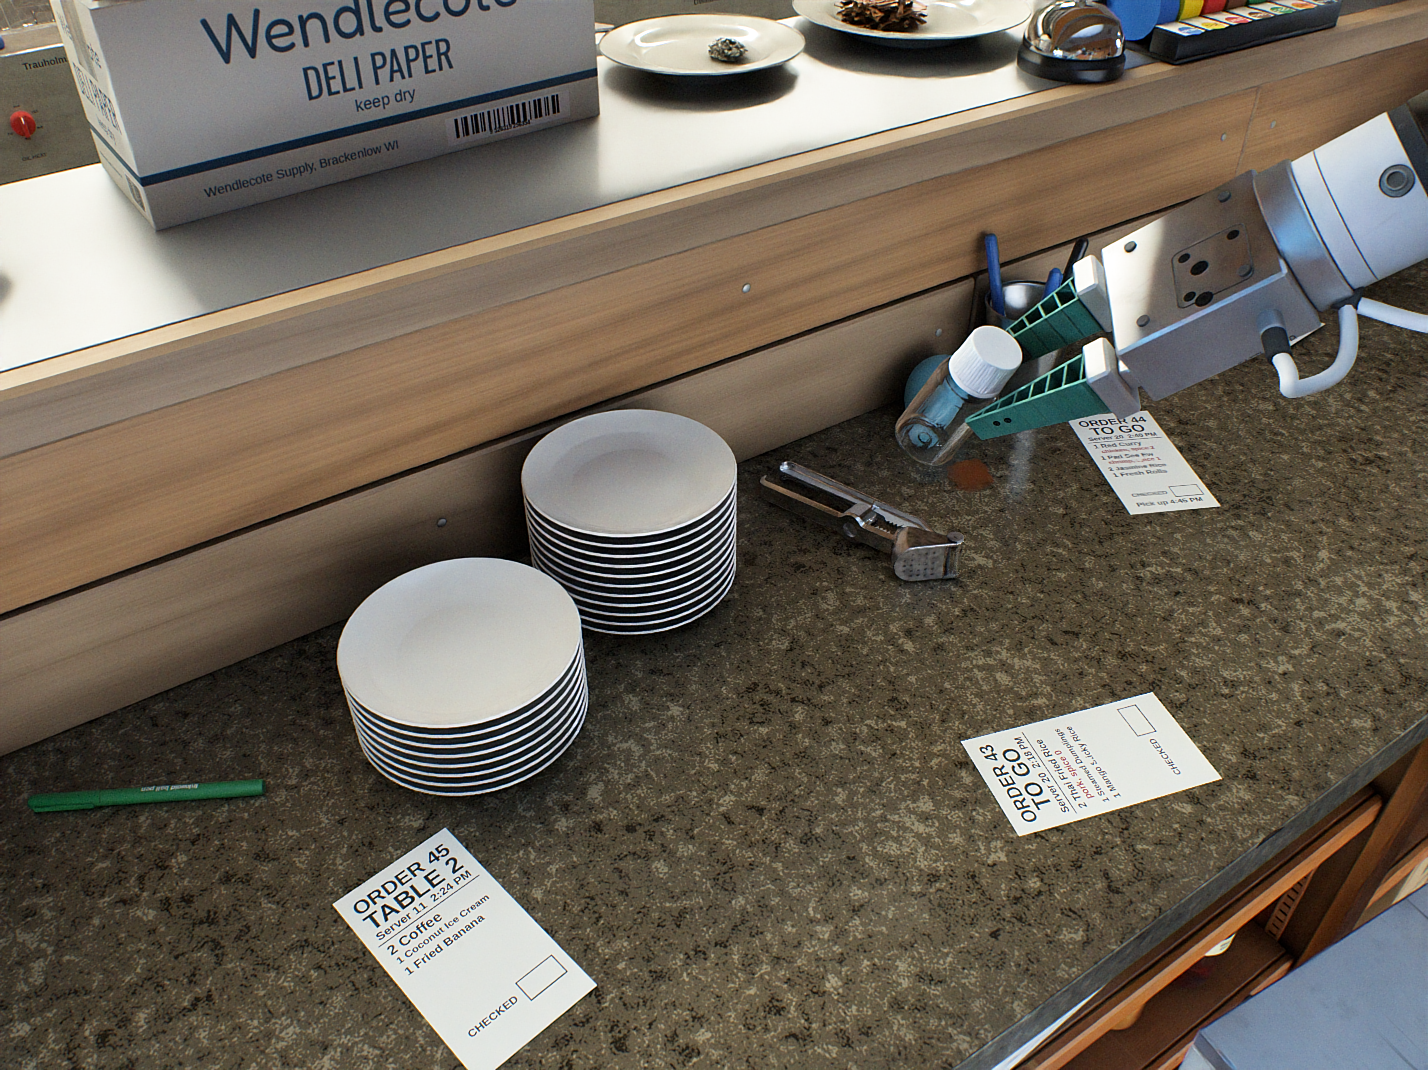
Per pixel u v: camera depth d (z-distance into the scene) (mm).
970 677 783
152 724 757
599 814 699
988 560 877
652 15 3024
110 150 733
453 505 831
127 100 657
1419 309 1179
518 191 741
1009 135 859
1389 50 1206
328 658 804
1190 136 1091
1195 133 1093
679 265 836
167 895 656
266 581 777
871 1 971
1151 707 759
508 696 677
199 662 781
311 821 696
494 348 786
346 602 823
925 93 880
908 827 689
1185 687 773
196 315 618
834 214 893
